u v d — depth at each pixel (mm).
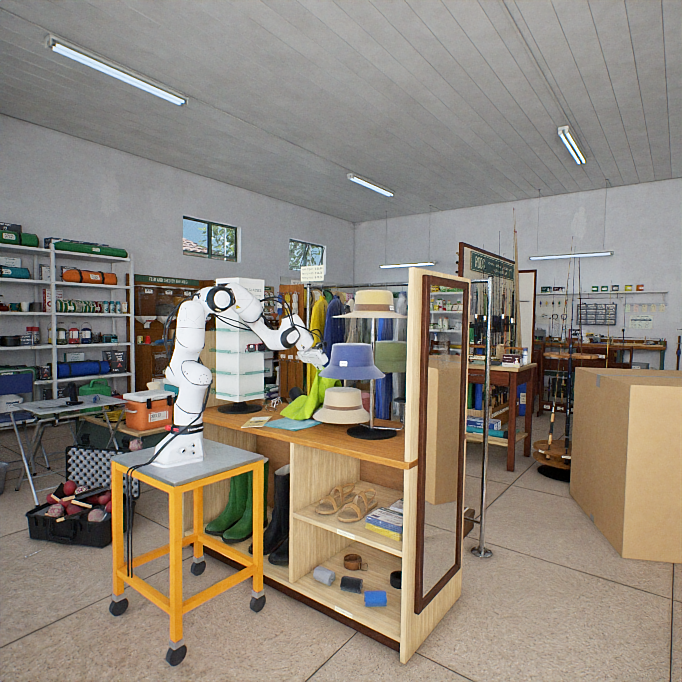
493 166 6383
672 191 6812
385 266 9174
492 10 3170
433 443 1716
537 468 3835
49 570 2204
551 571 2259
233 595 2027
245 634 1779
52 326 4954
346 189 7626
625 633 1817
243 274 7736
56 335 5247
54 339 4976
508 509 2994
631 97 4367
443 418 1779
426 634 1772
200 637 1759
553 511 2973
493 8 3150
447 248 8967
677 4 3083
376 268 9964
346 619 1836
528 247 8062
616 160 6073
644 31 3374
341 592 1912
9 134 4989
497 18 3253
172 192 6600
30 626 1807
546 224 7872
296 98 4484
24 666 1602
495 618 1897
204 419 2264
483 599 2025
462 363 1910
